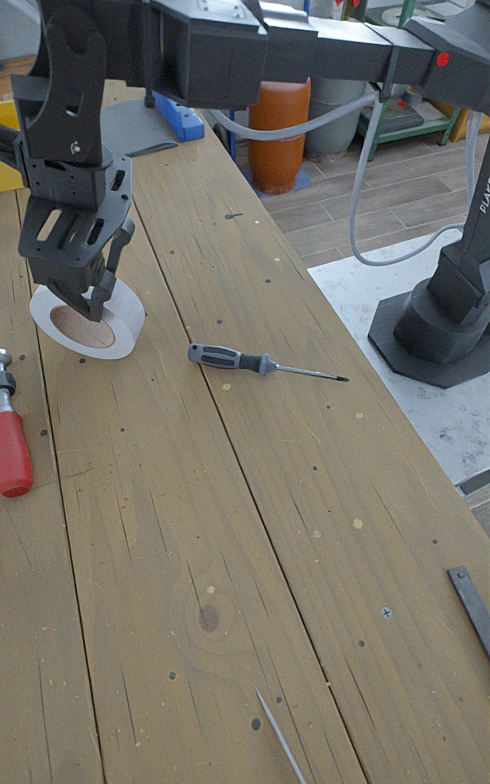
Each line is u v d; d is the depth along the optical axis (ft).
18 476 1.115
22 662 0.960
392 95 7.110
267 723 0.904
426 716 0.913
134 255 1.726
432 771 0.864
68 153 0.773
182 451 1.250
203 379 1.395
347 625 1.006
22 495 1.173
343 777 0.858
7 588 1.044
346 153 7.025
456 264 1.750
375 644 0.985
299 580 1.060
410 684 0.944
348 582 1.058
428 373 2.032
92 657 0.967
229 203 1.927
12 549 1.094
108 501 1.166
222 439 1.273
